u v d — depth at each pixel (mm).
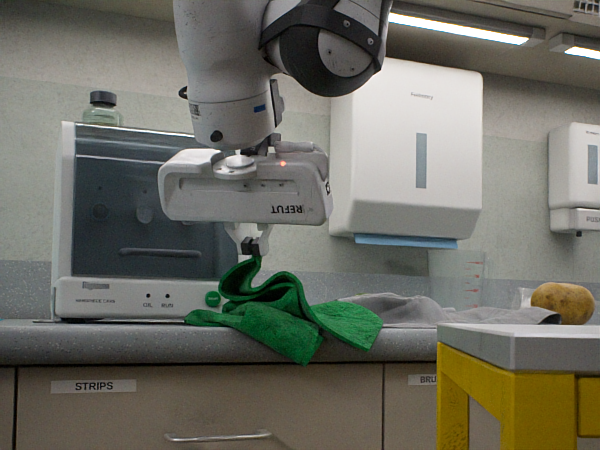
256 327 809
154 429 806
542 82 1746
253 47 756
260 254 884
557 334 300
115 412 792
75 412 777
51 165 1337
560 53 1558
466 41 1498
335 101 1505
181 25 743
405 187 1453
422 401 929
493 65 1639
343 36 688
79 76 1360
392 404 913
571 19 1387
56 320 1186
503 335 318
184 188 860
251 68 766
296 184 815
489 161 1684
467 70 1526
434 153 1480
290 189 823
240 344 820
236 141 785
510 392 300
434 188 1477
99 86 1373
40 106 1334
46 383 767
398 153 1450
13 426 761
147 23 1409
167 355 793
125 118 1388
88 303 920
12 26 1321
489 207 1680
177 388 817
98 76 1373
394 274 1586
